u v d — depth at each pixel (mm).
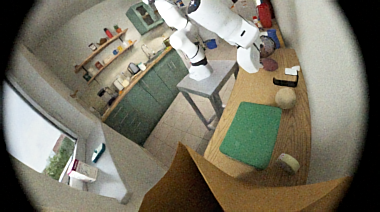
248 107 261
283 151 204
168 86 2076
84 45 1257
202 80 789
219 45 3158
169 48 1914
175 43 580
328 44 94
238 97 395
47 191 85
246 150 199
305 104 228
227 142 233
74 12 877
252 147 195
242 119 250
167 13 500
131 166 637
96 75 1402
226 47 2825
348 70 54
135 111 1646
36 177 82
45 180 100
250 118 239
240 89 415
